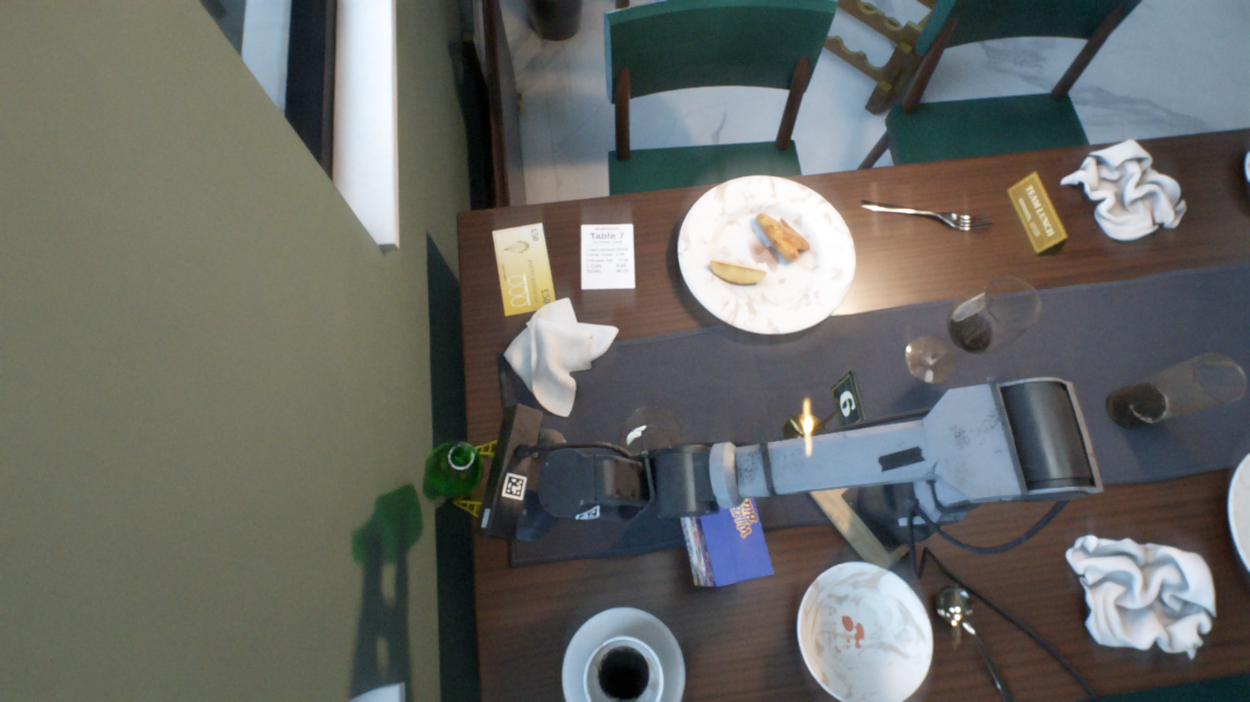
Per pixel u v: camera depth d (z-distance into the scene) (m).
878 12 1.774
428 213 1.077
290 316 0.537
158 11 0.408
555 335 0.912
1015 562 0.839
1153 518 0.861
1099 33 1.297
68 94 0.326
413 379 0.872
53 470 0.290
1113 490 0.872
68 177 0.319
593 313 0.949
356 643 0.589
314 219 0.610
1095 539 0.829
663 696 0.767
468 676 0.970
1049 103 1.438
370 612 0.629
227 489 0.420
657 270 0.974
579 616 0.809
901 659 0.766
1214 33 2.137
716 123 1.984
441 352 1.049
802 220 0.990
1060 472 0.433
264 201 0.517
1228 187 1.040
